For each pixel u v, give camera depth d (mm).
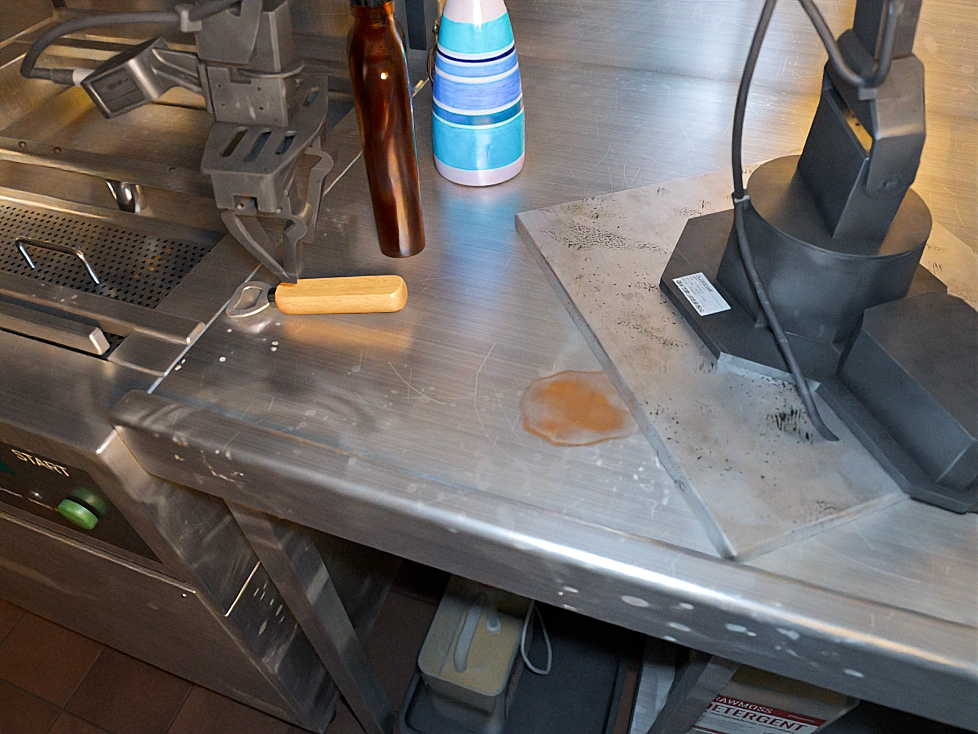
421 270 564
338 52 848
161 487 518
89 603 851
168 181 766
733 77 791
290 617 796
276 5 377
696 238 544
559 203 627
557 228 571
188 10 351
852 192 398
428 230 602
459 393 472
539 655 1165
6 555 818
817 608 340
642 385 451
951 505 379
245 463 414
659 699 936
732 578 352
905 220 436
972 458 358
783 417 430
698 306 489
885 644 327
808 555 383
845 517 387
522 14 820
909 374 381
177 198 851
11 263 779
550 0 797
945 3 665
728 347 461
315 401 469
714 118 734
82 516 537
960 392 372
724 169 631
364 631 1073
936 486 382
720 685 492
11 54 919
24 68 395
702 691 511
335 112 944
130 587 695
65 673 1184
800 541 390
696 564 358
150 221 810
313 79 472
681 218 578
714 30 761
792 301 450
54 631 1237
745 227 461
